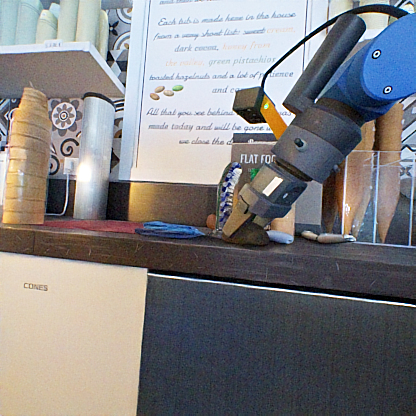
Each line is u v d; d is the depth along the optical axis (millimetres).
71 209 859
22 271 307
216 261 242
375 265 218
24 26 693
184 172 789
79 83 791
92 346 287
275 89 767
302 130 222
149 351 253
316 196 553
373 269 219
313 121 214
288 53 281
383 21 533
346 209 544
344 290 222
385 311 218
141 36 835
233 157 596
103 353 284
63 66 703
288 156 233
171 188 801
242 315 239
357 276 220
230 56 796
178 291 250
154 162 824
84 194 698
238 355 238
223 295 243
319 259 226
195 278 250
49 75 757
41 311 300
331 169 234
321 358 225
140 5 840
